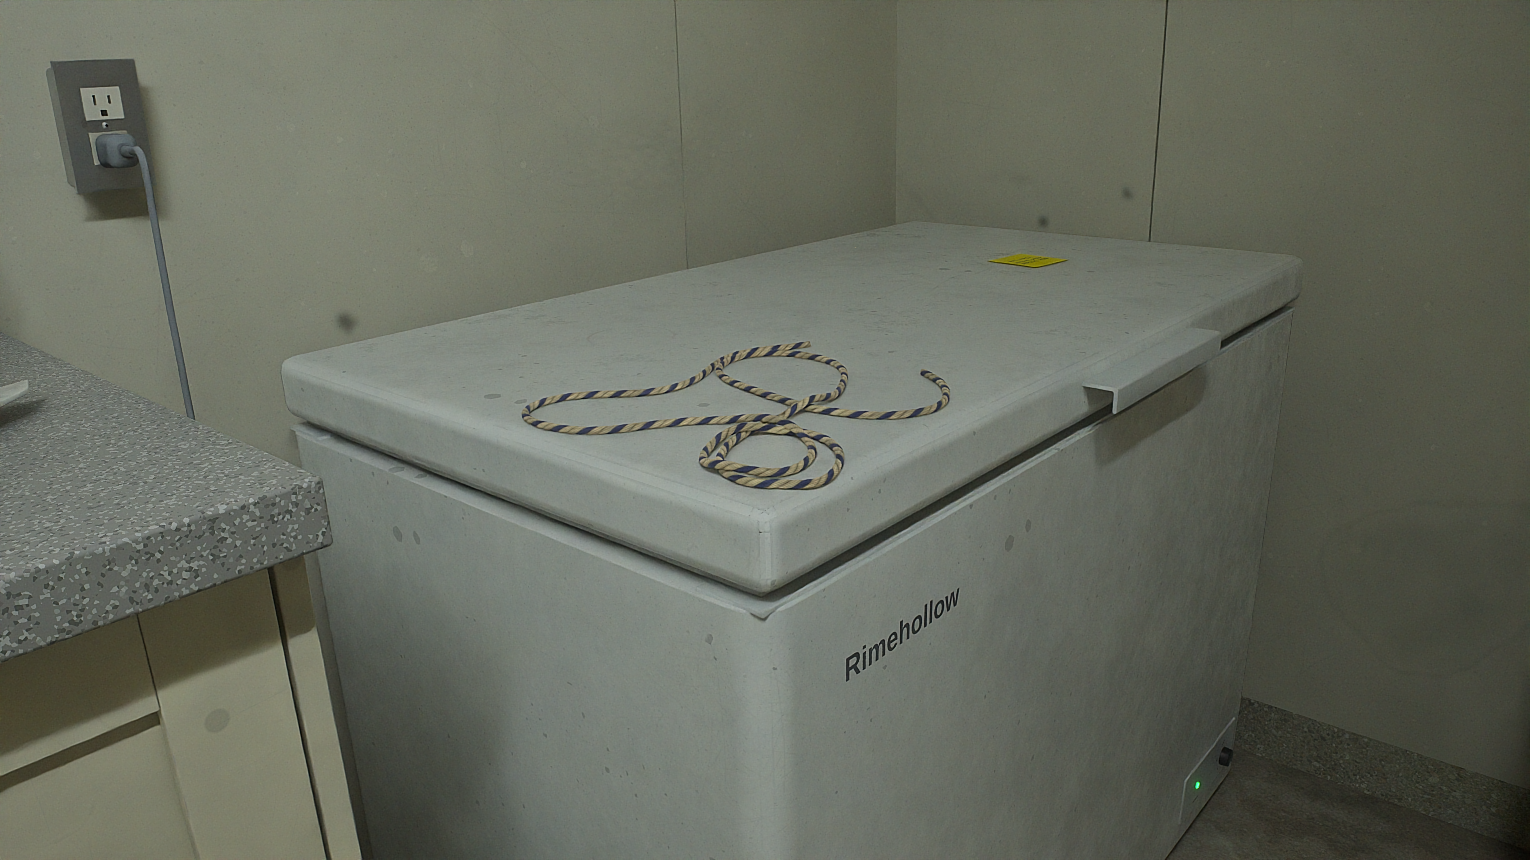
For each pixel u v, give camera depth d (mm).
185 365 1096
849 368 961
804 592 719
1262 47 1509
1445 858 1538
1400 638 1592
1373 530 1580
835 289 1296
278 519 551
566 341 1085
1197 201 1627
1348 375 1548
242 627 588
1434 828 1600
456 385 944
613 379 948
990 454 862
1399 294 1476
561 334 1115
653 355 1023
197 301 1093
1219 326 1223
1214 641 1474
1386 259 1476
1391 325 1493
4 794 517
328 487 1053
